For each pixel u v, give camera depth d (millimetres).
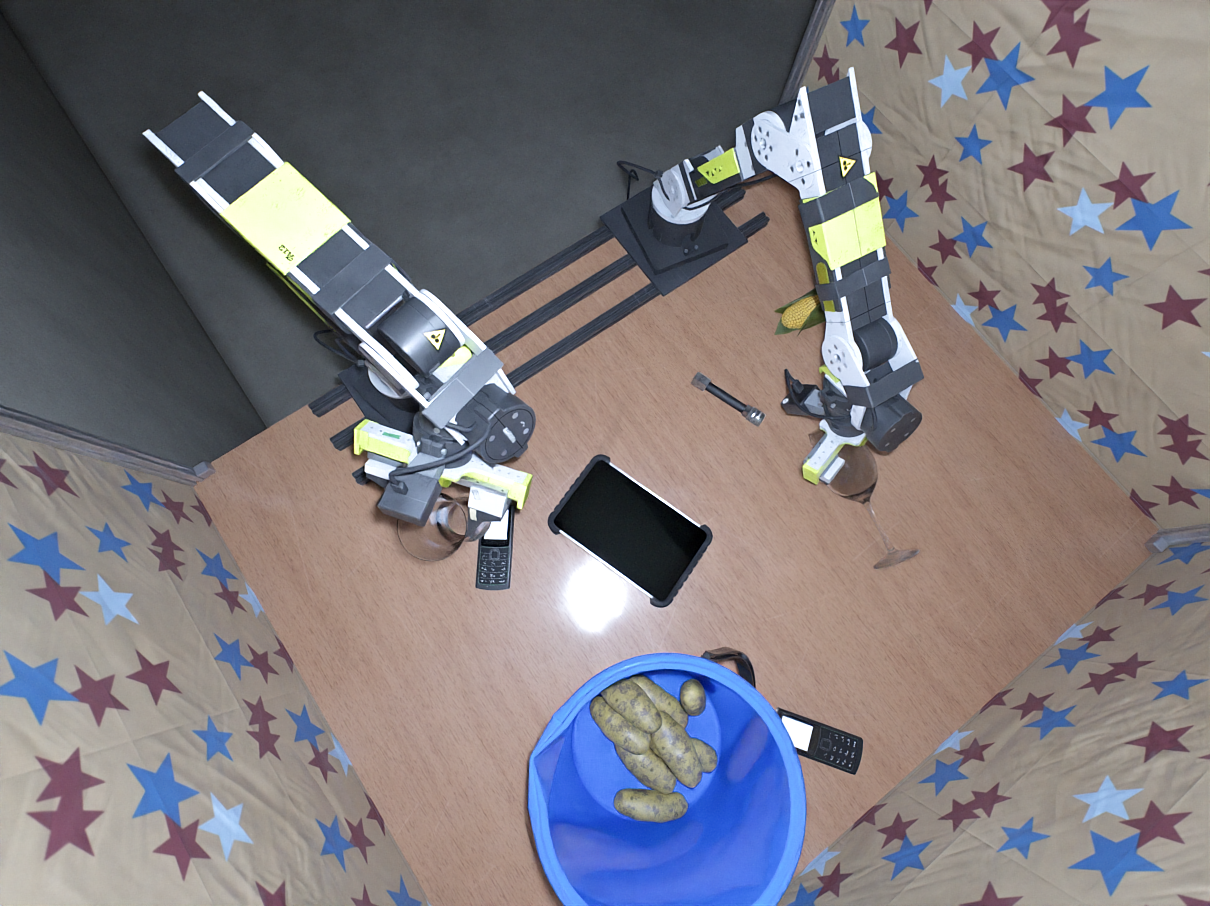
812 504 902
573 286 980
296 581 847
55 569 544
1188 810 508
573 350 951
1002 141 770
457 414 494
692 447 918
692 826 733
